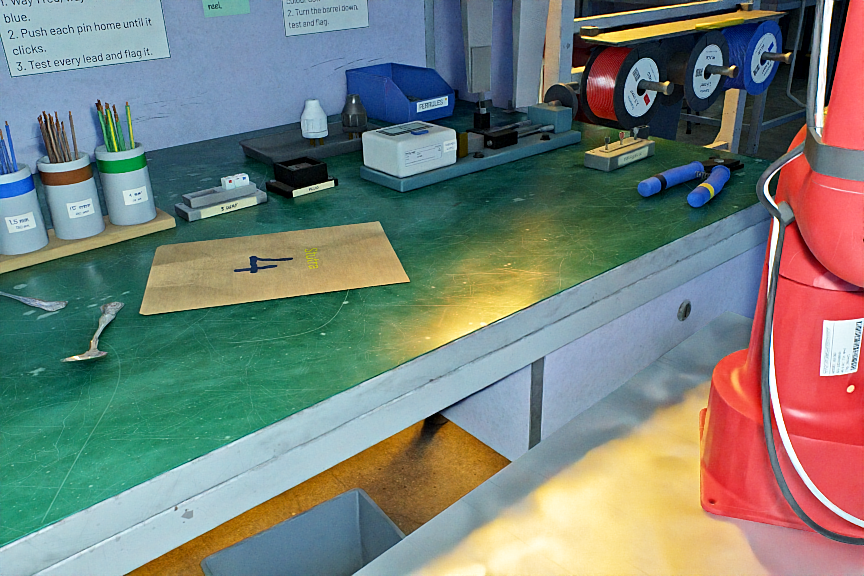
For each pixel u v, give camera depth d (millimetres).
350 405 527
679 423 632
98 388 531
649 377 697
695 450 599
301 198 903
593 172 967
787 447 431
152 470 447
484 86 540
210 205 852
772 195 868
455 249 745
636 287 732
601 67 1282
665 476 571
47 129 751
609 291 701
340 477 1615
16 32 967
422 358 561
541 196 886
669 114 3654
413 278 686
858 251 368
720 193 878
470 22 519
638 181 927
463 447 1697
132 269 722
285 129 1228
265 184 938
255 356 566
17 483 440
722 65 1438
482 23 523
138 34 1065
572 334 685
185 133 1156
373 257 729
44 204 909
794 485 508
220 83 1167
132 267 726
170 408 506
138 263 735
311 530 1164
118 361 565
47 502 424
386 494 1562
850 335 477
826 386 494
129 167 777
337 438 530
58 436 481
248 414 497
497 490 562
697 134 4164
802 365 495
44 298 668
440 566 496
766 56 1518
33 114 1010
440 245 756
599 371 748
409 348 570
